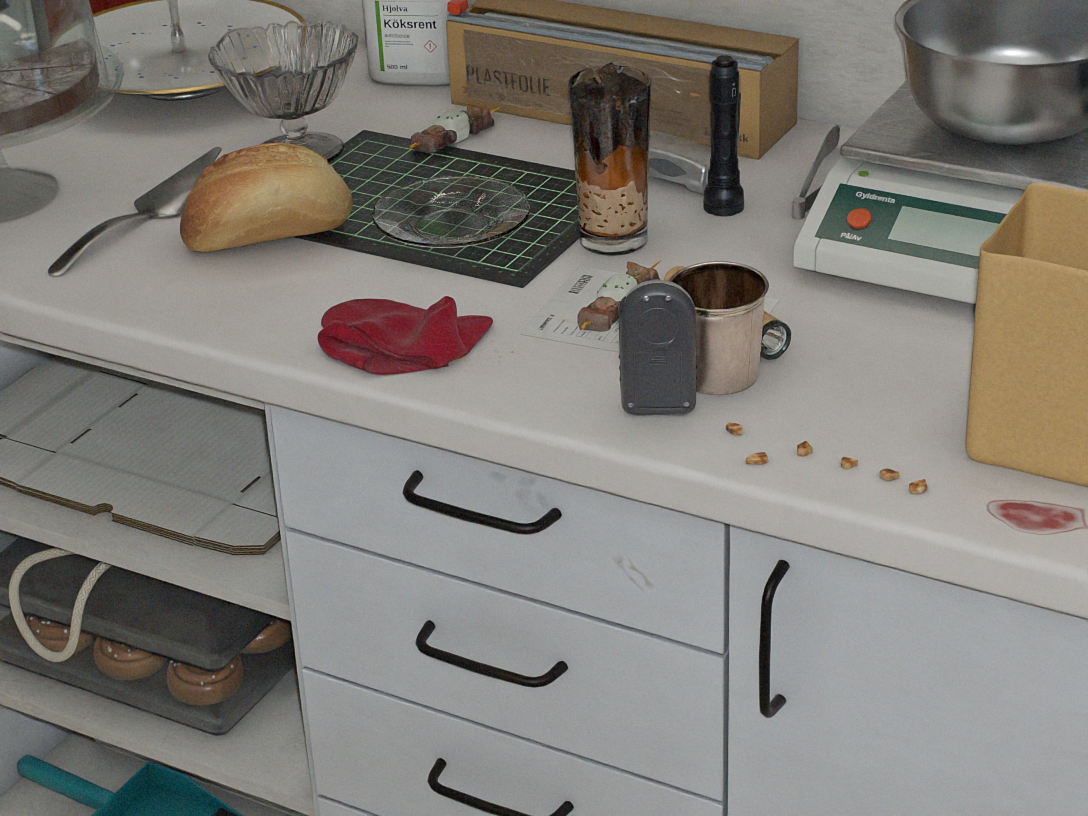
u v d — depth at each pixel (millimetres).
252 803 2433
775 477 1542
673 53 2000
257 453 2158
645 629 1703
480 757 1872
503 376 1681
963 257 1729
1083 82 1730
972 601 1534
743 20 2067
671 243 1867
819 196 1804
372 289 1815
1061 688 1532
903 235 1756
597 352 1708
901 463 1552
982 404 1521
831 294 1776
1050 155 1779
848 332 1720
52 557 2159
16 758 2471
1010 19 1882
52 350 1920
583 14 2105
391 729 1912
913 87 1803
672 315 1572
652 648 1709
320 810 2018
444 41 2163
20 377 2309
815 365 1677
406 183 1986
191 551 2033
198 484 2113
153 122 2140
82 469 2145
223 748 2151
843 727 1650
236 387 1739
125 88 2108
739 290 1663
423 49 2167
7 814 2434
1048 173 1750
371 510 1790
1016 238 1546
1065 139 1805
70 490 2112
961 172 1769
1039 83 1721
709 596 1653
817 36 2036
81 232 1931
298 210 1849
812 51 2047
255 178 1839
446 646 1825
